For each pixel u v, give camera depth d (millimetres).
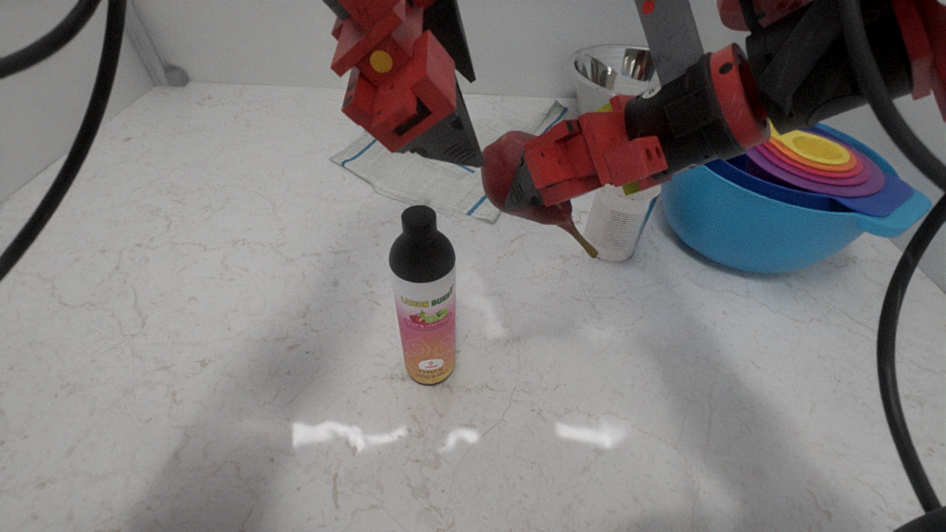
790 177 471
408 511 347
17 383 408
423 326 346
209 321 469
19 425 380
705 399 432
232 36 835
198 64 874
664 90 240
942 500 374
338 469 367
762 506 363
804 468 387
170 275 514
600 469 378
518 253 572
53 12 660
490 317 493
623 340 479
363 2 167
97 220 577
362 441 385
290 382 422
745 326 502
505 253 571
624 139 249
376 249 564
